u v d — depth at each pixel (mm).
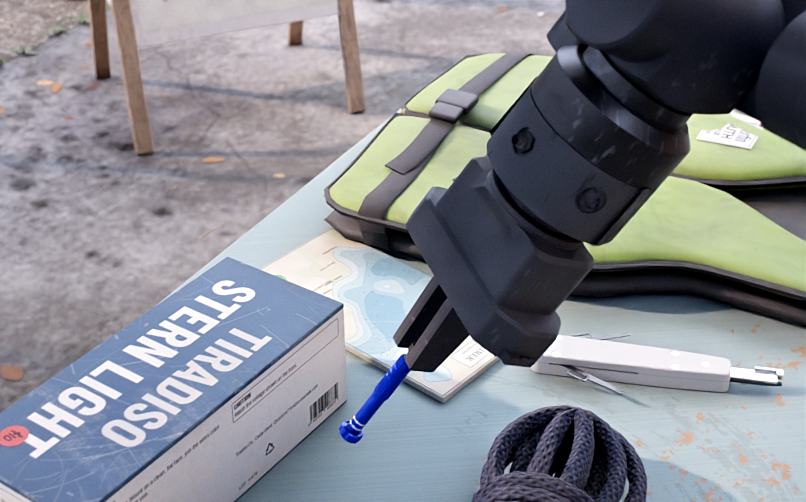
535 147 650
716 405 931
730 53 621
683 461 879
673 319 1024
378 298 1043
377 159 1164
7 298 2442
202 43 3506
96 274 2511
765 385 937
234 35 3553
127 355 842
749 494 850
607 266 1021
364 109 3120
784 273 1001
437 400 938
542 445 807
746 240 1045
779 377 938
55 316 2389
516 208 675
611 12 600
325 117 3103
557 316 708
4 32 3593
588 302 1046
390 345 987
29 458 756
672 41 599
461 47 3466
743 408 927
